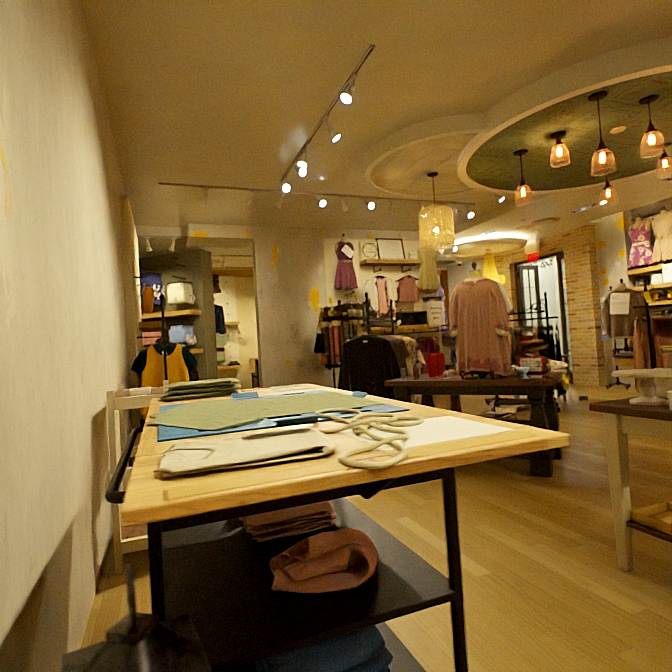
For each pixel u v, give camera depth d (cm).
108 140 386.3
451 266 1252.7
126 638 53.9
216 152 481.2
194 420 116.3
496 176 555.1
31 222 134.9
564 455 393.4
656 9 304.7
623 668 143.7
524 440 77.0
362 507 298.7
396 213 752.9
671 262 730.1
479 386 369.0
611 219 826.9
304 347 795.2
